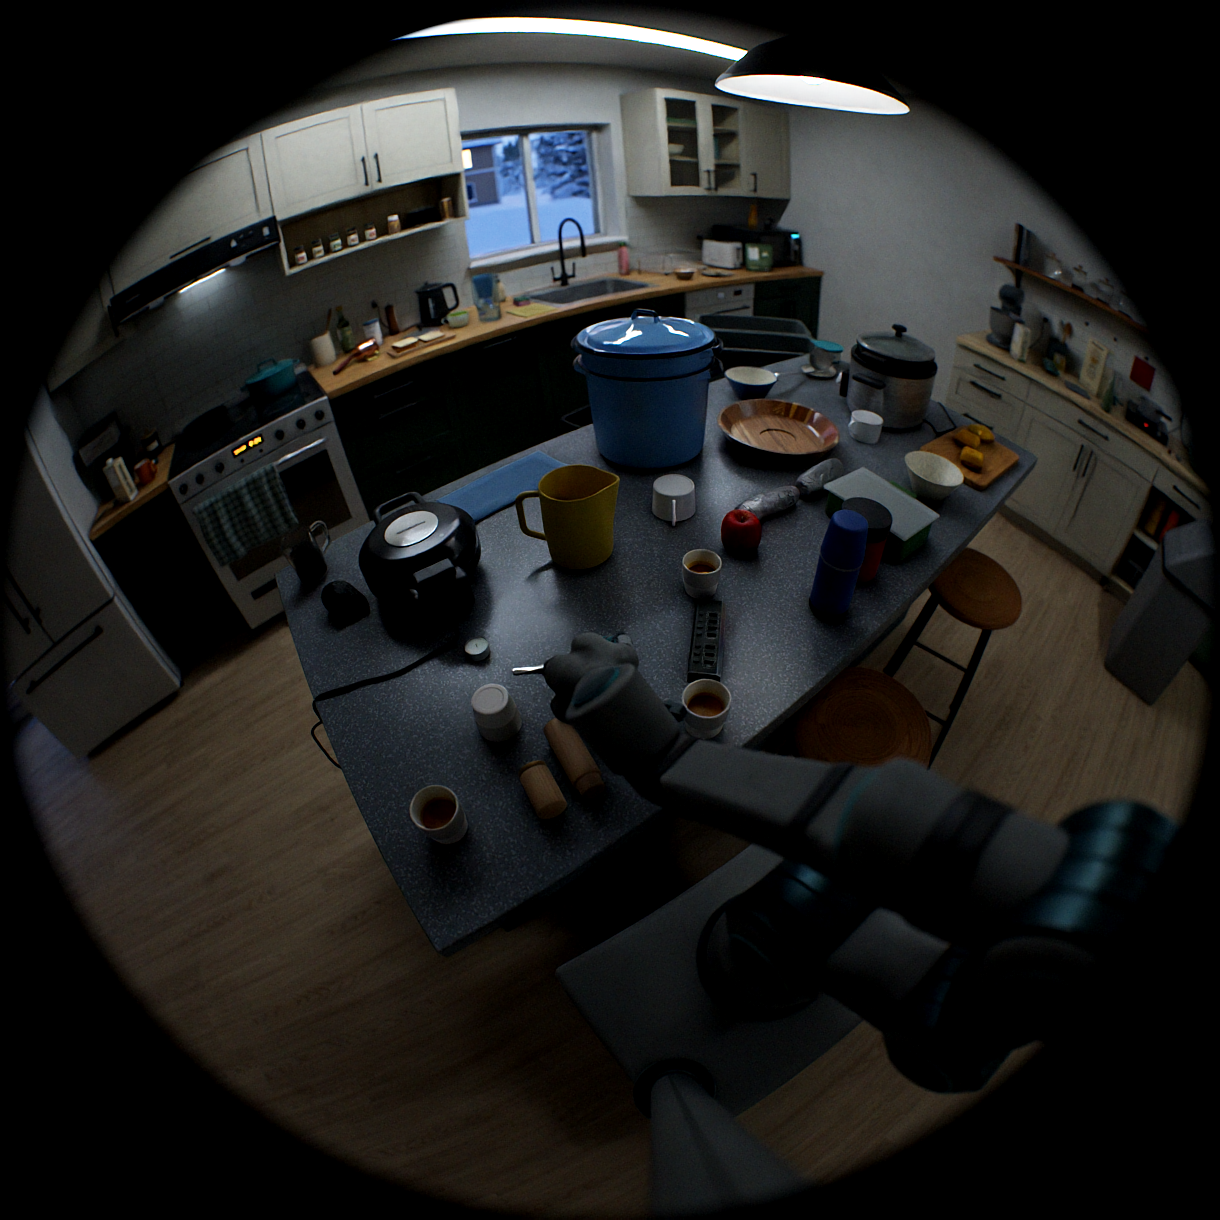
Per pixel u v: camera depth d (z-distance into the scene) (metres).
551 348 2.442
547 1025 1.162
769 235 2.906
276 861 1.494
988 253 2.073
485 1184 0.786
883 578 0.929
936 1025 0.227
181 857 1.461
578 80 1.940
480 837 0.655
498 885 0.608
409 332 2.377
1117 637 1.693
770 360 1.925
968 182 1.846
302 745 1.830
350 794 1.687
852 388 1.330
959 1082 0.196
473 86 1.708
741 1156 0.101
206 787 1.686
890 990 0.281
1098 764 1.448
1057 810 1.375
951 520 1.042
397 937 1.341
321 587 1.020
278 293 1.926
